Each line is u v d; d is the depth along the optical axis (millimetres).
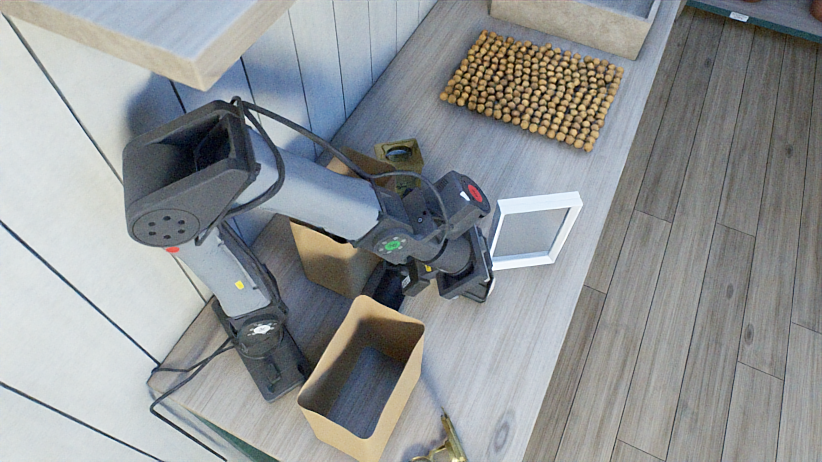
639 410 1505
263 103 773
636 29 1108
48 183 499
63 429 647
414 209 662
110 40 285
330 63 911
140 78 550
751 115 2146
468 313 835
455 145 1023
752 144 2061
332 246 721
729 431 1478
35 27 432
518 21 1217
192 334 808
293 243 898
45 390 596
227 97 692
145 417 805
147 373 766
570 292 858
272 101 792
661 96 2195
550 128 1021
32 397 598
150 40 273
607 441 1459
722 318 1663
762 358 1594
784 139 2078
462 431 739
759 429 1483
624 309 1673
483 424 744
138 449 844
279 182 489
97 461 736
